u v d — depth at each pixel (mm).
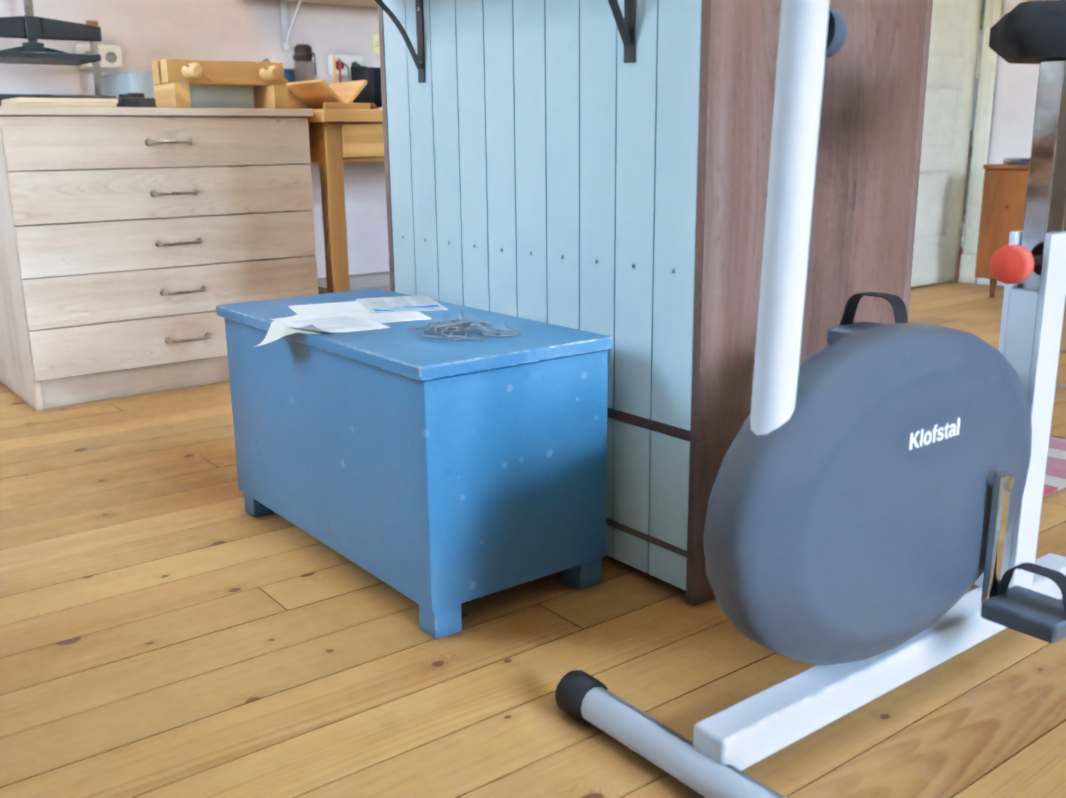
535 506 1690
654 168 1644
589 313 1825
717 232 1597
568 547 1752
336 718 1407
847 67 1710
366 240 4373
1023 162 4753
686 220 1606
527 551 1698
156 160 3118
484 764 1299
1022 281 1425
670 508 1739
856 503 1199
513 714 1411
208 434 2793
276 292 3429
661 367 1702
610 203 1737
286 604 1756
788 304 1122
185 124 3149
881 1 1731
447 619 1630
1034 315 1455
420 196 2204
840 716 1333
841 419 1166
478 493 1614
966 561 1382
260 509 2170
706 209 1573
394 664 1551
